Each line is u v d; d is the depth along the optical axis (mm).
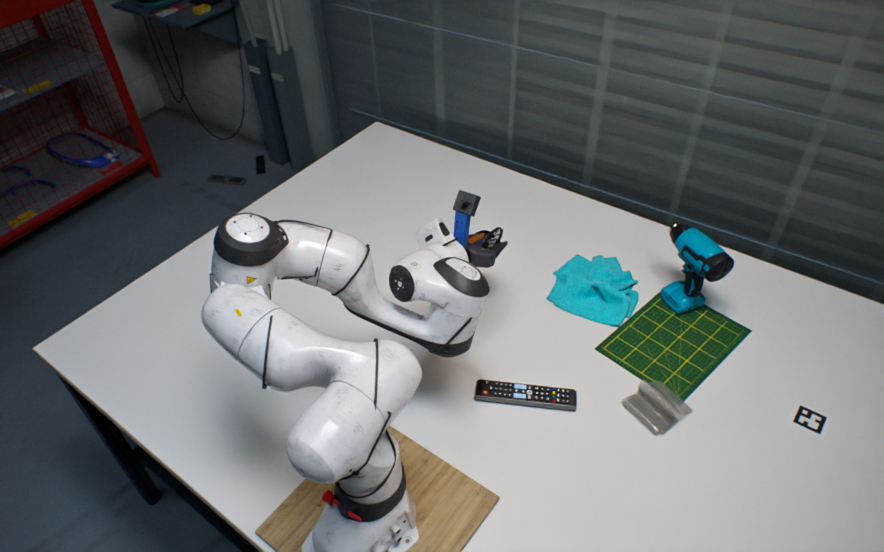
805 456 1268
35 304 2823
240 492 1279
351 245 1159
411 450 1314
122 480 2170
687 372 1428
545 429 1345
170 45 3665
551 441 1324
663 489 1235
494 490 1252
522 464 1289
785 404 1357
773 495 1214
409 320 1232
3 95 2711
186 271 1771
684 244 1459
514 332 1544
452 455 1313
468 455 1311
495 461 1298
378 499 1078
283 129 3315
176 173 3523
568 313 1580
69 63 3051
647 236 1772
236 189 3380
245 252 1031
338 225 1882
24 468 2225
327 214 1924
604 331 1531
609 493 1235
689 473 1256
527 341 1522
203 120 3927
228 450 1350
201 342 1577
